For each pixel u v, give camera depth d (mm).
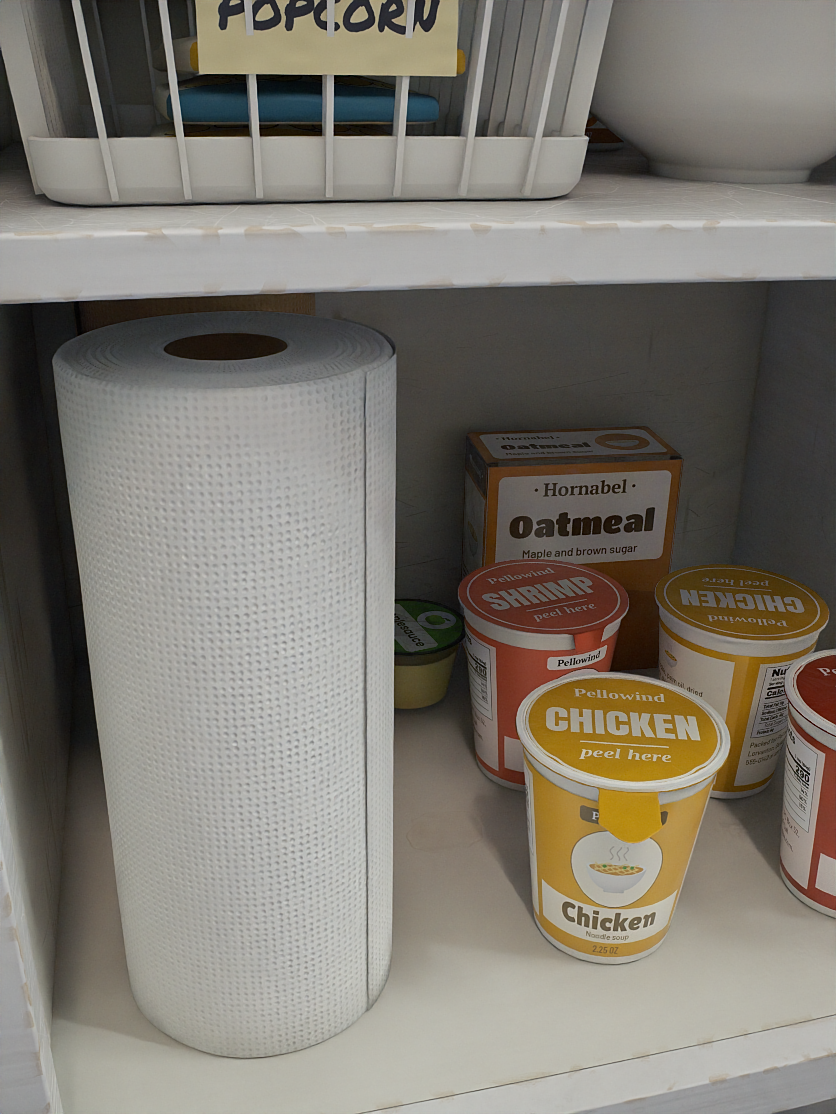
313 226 290
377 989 470
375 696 408
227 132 389
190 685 370
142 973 448
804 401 716
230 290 291
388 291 683
